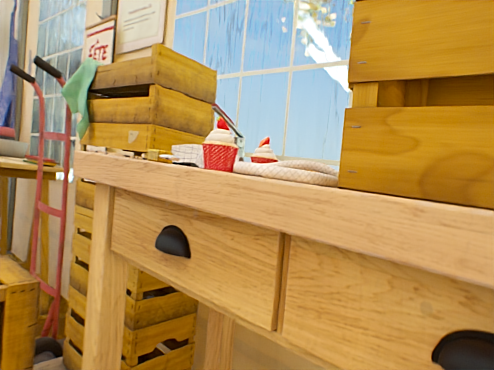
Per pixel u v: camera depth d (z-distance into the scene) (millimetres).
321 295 444
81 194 1400
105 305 821
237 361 1387
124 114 1226
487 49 356
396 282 384
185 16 1713
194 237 613
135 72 1184
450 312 349
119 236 784
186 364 1330
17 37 3350
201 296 614
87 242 1359
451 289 349
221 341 1155
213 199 506
